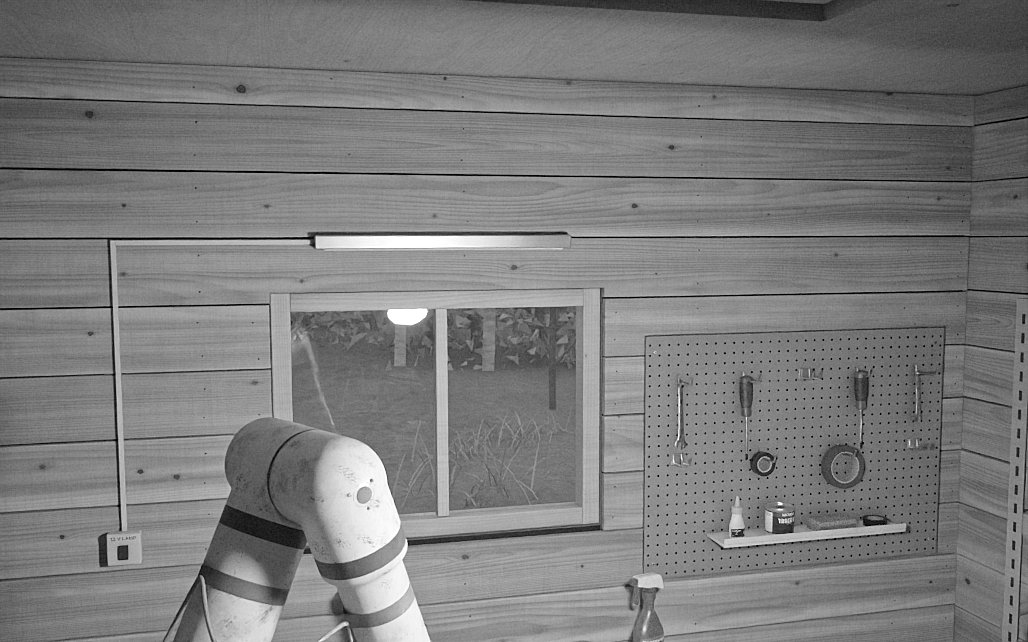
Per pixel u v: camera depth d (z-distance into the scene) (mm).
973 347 2672
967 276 2679
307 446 1334
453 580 2384
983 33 1841
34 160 2073
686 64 2154
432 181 2289
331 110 2217
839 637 2675
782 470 2557
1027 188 2470
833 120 2536
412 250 2291
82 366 2131
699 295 2505
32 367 2106
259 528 1375
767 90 2482
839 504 2609
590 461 2478
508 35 1843
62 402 2128
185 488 2207
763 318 2535
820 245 2558
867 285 2603
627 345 2447
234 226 2187
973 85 2465
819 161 2536
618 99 2386
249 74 2167
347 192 2243
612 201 2405
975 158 2648
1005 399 2562
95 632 2185
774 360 2524
